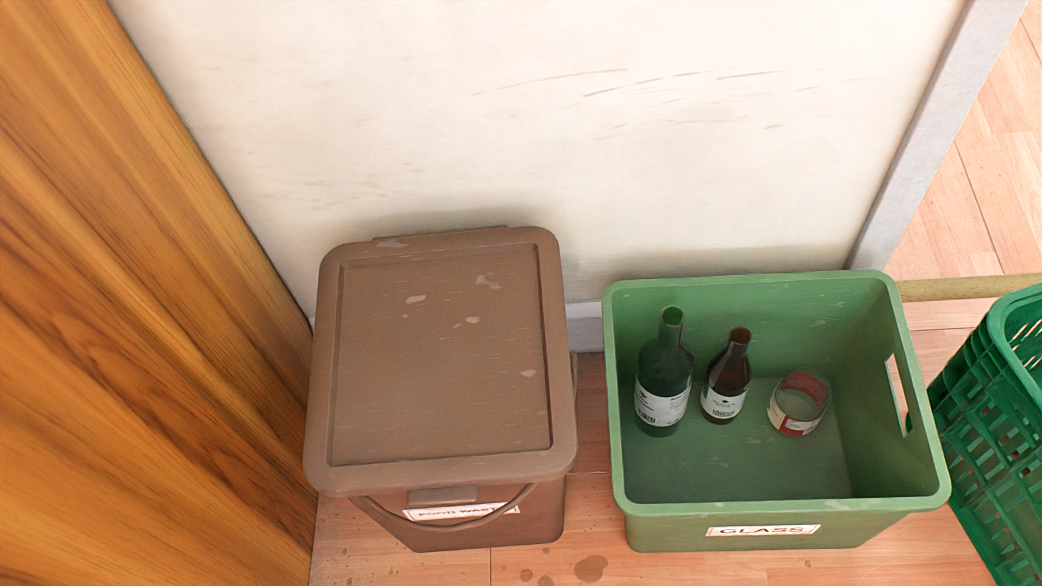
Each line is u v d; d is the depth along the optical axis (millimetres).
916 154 904
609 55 793
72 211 653
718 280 1039
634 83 825
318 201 980
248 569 948
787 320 1107
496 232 963
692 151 915
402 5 739
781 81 827
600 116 865
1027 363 1222
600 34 771
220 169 927
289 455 1102
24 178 598
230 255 951
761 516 947
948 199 1380
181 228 835
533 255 954
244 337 977
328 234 1038
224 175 936
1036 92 1479
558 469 813
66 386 632
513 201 987
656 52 791
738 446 1192
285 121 863
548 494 921
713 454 1189
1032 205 1359
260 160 915
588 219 1020
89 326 667
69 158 653
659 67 808
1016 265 1306
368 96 835
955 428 1075
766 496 1152
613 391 975
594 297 1182
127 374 719
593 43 780
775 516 947
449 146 901
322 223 1018
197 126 867
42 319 608
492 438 845
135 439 725
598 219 1021
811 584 1092
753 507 892
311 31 762
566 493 1183
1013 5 735
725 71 814
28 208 600
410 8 742
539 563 1136
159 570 752
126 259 728
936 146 895
